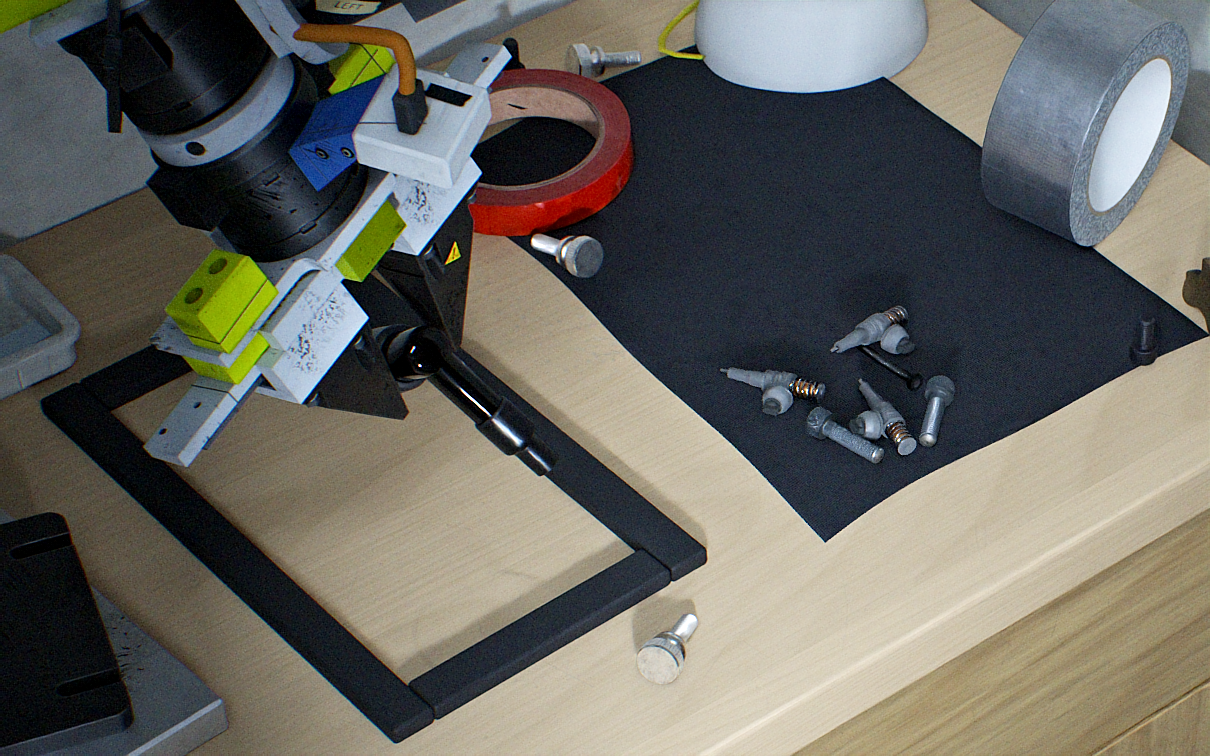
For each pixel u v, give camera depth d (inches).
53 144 64.76
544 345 63.36
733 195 66.75
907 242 65.80
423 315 53.19
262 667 57.12
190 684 55.78
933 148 68.00
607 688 56.94
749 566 59.16
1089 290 64.85
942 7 71.65
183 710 55.35
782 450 61.33
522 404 61.60
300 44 47.00
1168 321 64.22
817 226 66.10
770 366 63.02
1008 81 63.27
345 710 56.44
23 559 57.26
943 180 67.25
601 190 65.89
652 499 60.35
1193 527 63.02
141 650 56.32
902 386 62.69
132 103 47.78
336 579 58.70
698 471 60.92
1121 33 63.36
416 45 69.47
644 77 69.54
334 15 47.15
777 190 66.90
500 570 58.95
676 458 61.16
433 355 52.09
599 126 66.84
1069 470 61.15
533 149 67.70
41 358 61.68
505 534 59.61
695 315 64.05
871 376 62.88
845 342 62.46
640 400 62.29
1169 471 61.19
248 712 56.36
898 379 62.83
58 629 56.08
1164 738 66.21
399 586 58.61
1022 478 60.97
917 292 64.69
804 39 68.42
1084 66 62.98
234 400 49.73
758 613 58.32
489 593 58.53
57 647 55.77
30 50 63.32
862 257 65.43
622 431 61.66
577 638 57.73
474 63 52.48
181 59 47.26
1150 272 65.33
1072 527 60.06
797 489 60.59
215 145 48.19
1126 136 66.41
